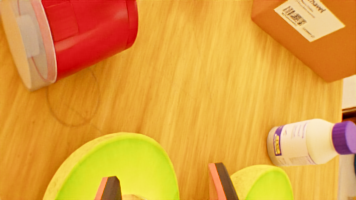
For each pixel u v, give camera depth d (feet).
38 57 0.945
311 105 1.798
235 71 1.514
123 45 1.028
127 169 0.859
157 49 1.294
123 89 1.184
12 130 0.964
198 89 1.376
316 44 1.641
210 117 1.388
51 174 1.004
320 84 1.878
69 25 0.852
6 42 0.993
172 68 1.319
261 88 1.595
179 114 1.303
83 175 0.763
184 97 1.330
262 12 1.559
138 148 0.884
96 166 0.788
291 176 1.614
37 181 0.980
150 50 1.275
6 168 0.940
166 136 1.253
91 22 0.896
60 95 1.057
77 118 1.076
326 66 1.777
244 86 1.532
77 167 0.750
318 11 1.438
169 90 1.294
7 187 0.934
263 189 1.096
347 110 6.227
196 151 1.320
